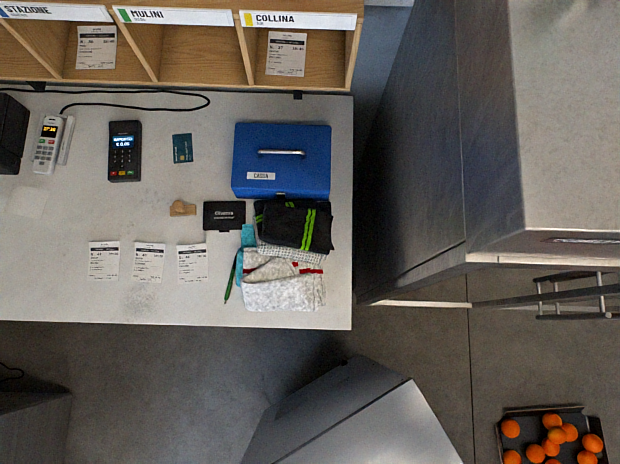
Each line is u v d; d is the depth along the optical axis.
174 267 1.149
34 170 1.165
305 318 1.124
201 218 1.177
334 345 1.983
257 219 1.133
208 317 1.123
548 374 1.965
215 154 1.216
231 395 1.935
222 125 1.234
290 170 1.112
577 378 1.963
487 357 1.978
